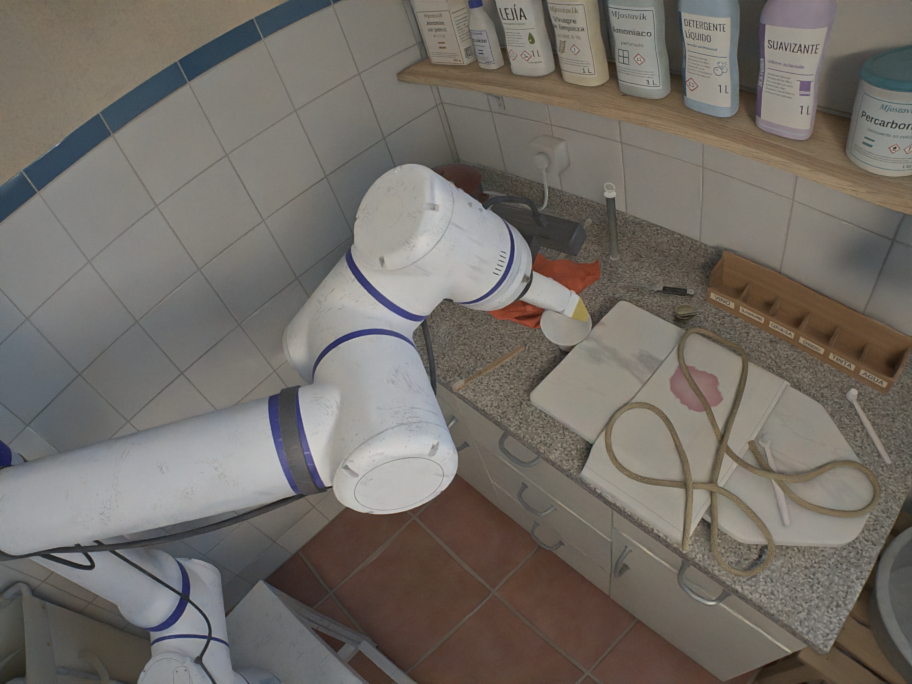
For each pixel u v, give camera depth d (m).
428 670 1.518
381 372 0.416
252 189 1.220
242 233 1.256
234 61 1.032
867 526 0.659
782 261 0.942
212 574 0.935
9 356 0.951
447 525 1.855
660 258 1.175
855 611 0.886
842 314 0.838
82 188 0.933
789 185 0.816
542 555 1.686
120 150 0.956
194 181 1.110
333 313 0.475
